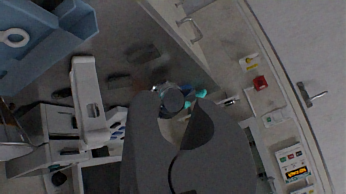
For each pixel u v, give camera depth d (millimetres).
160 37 302
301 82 1257
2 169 432
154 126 118
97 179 590
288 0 1366
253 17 1457
